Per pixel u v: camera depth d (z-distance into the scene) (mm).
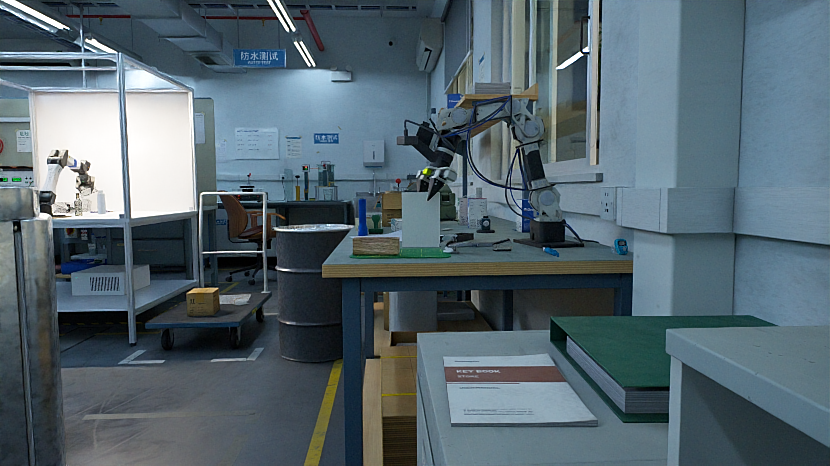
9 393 1445
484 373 672
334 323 2916
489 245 1442
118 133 4195
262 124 7040
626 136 1371
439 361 732
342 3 5029
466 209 2260
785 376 308
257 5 5077
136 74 6903
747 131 914
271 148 7059
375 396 1923
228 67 6635
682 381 403
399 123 7138
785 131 828
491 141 3126
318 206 6471
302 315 2892
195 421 2178
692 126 924
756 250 895
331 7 5153
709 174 932
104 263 4741
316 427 2114
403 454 1271
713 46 915
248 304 3473
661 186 973
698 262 944
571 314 1793
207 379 2659
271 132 7042
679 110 921
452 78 4639
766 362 333
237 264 6712
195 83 6952
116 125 4190
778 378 305
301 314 2893
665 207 913
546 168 2293
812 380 302
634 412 554
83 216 3413
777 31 842
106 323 3778
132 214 3646
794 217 779
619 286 1193
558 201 1450
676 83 921
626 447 488
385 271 1136
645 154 1031
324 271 1128
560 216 1442
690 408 405
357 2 5036
